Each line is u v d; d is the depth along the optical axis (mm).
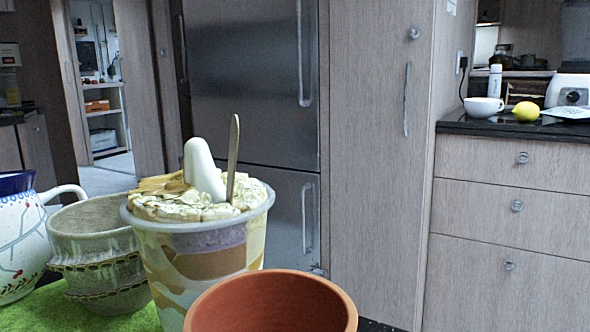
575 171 1066
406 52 1128
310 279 208
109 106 4929
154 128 3666
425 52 1100
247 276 212
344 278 1433
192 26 1532
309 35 1277
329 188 1378
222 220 211
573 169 1067
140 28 3449
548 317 1191
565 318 1166
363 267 1379
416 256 1262
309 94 1329
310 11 1255
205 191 228
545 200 1122
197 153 229
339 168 1336
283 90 1380
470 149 1200
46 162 2112
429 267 1363
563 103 1299
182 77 3472
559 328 1181
